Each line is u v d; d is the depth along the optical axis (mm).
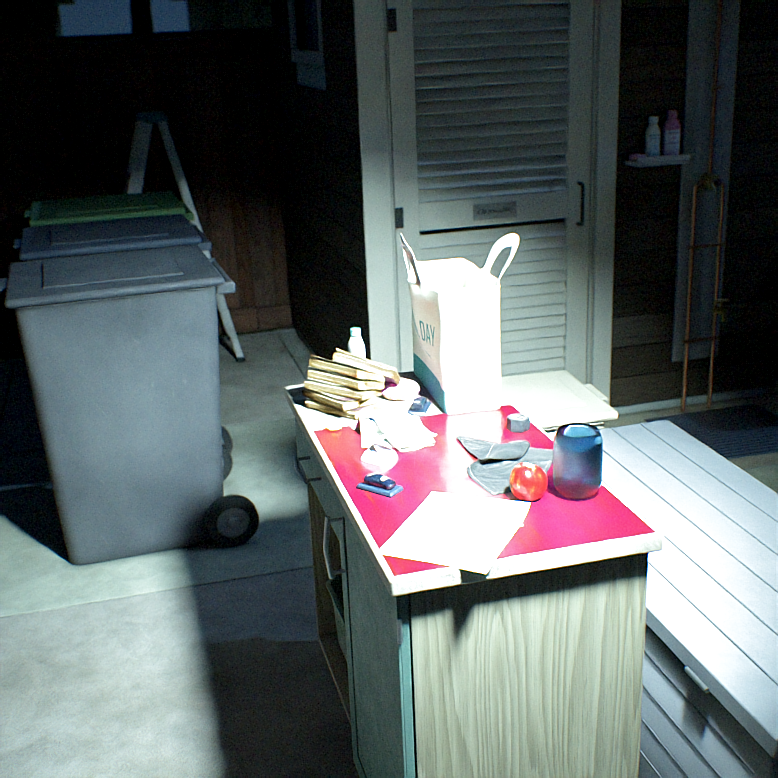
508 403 2725
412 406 2665
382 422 2520
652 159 4591
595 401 3486
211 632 3424
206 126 6335
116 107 6186
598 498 2165
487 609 1982
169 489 3887
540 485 2145
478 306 2591
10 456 4936
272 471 4644
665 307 4979
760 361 5210
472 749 2075
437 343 2635
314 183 5465
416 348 2926
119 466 3796
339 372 2657
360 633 2348
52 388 3623
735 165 4845
